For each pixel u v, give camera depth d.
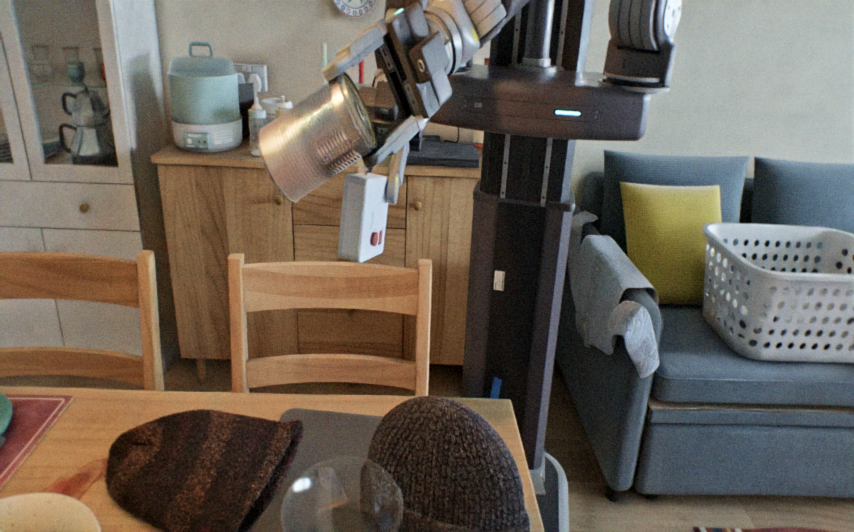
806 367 1.709
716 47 2.234
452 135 2.321
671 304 2.011
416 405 0.625
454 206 1.991
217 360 2.413
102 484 0.730
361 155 0.587
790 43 2.236
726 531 1.740
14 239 2.063
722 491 1.788
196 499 0.685
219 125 1.951
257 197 1.963
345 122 0.555
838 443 1.736
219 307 2.098
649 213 2.007
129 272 1.011
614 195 2.165
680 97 2.296
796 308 1.634
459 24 0.639
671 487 1.776
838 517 1.821
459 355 2.194
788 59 2.256
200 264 2.040
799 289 1.974
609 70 1.046
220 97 1.936
